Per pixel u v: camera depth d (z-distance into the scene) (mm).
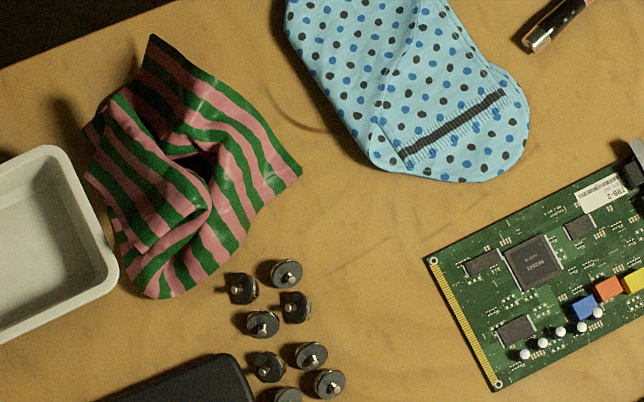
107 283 879
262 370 889
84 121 947
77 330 912
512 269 916
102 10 1873
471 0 969
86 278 917
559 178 938
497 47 961
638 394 902
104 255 884
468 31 964
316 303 917
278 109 949
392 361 908
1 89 953
